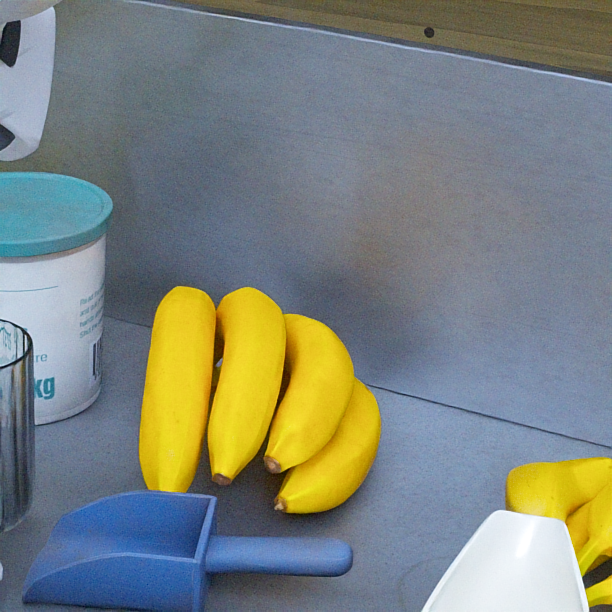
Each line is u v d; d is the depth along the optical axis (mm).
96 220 888
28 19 572
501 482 884
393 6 901
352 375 869
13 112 555
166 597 739
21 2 468
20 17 482
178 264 1012
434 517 847
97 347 930
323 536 824
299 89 928
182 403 811
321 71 917
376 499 861
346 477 837
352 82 911
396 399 968
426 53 884
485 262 916
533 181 884
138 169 998
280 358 839
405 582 789
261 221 973
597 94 849
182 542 786
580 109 856
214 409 806
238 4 944
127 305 1042
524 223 896
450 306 937
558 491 785
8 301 874
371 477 882
